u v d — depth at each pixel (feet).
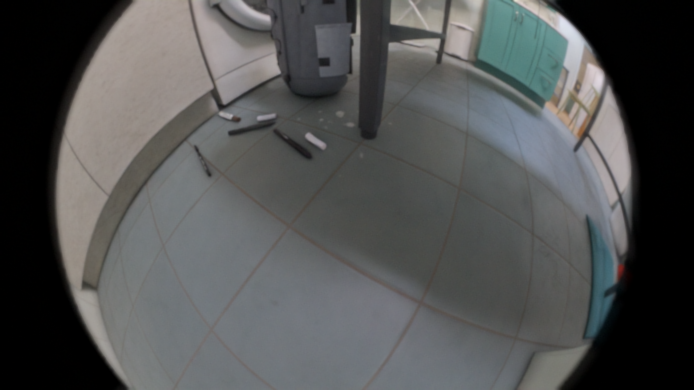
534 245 0.625
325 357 0.474
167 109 0.899
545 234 0.645
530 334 0.344
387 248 0.714
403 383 0.387
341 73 1.182
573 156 1.238
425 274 0.640
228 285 0.620
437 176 0.919
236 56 1.272
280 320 0.554
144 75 0.497
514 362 0.285
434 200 0.834
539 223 0.695
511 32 1.481
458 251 0.680
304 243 0.736
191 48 0.750
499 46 2.092
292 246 0.729
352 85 1.624
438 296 0.583
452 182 0.894
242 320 0.539
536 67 1.655
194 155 1.140
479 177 0.913
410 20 3.731
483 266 0.624
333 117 1.257
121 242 0.655
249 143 1.140
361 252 0.709
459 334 0.474
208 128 1.366
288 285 0.636
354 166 0.969
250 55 1.404
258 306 0.580
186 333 0.445
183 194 0.912
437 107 1.384
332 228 0.773
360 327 0.542
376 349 0.488
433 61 2.659
